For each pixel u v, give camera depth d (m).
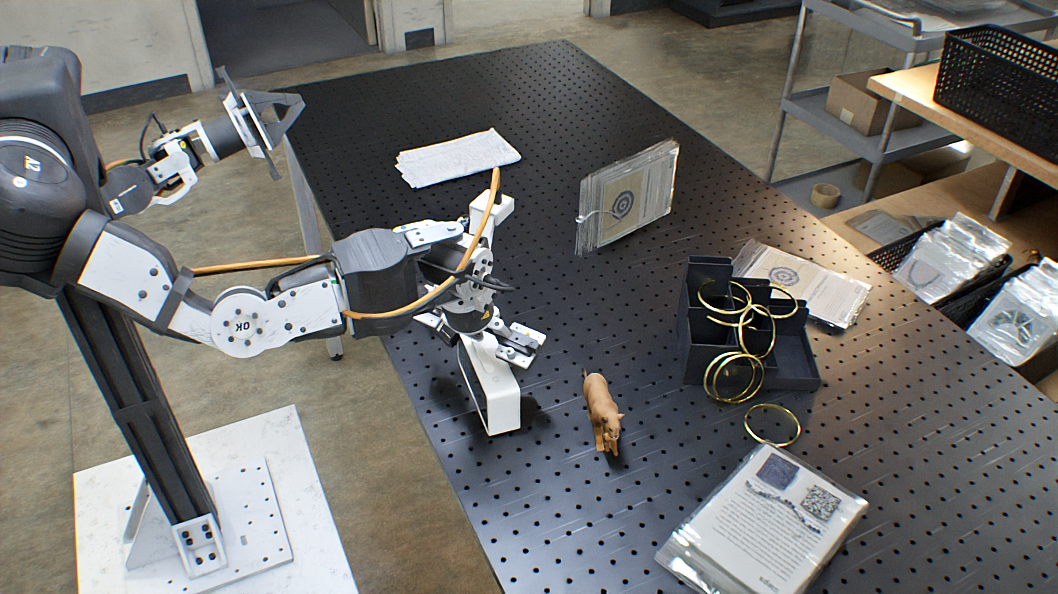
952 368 0.985
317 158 1.415
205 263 2.520
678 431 0.900
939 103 1.516
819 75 3.839
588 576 0.750
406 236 0.737
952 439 0.888
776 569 0.728
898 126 2.255
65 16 3.154
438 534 1.718
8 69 0.693
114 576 1.105
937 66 1.693
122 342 0.886
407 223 1.243
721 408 0.929
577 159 1.416
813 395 0.946
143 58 3.422
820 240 1.216
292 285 0.682
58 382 2.074
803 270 1.143
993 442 0.884
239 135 1.022
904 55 4.114
